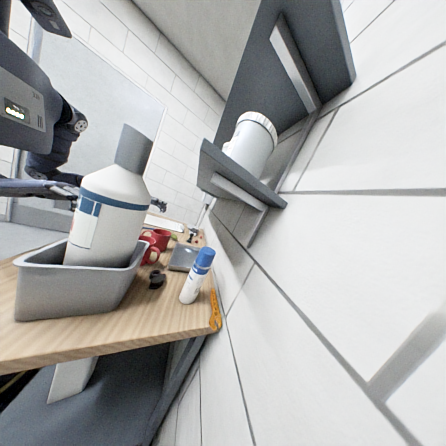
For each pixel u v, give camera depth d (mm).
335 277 149
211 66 1182
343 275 143
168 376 560
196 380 341
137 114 1219
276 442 143
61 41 919
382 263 120
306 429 126
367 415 99
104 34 983
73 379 388
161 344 640
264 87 301
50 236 1170
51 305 187
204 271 316
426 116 129
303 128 294
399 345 98
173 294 341
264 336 205
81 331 197
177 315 291
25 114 292
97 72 1034
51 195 265
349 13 315
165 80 1217
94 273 198
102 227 193
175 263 472
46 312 187
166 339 253
